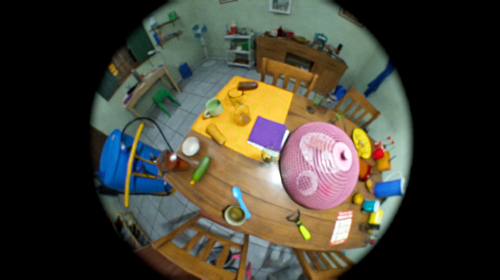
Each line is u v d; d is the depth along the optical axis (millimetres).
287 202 403
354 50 791
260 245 823
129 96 793
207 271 188
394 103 391
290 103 623
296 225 355
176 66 1663
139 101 1240
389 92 446
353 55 877
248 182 444
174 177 444
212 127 492
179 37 1238
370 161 448
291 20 939
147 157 630
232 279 179
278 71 671
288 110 599
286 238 331
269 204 403
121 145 351
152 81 1059
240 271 226
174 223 881
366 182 381
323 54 1000
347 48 853
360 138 517
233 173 460
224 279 170
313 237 317
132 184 445
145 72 1033
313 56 1125
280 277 494
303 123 563
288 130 544
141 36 531
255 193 424
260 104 615
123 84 768
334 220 339
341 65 972
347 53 927
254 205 403
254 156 490
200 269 185
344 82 1427
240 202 400
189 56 1805
